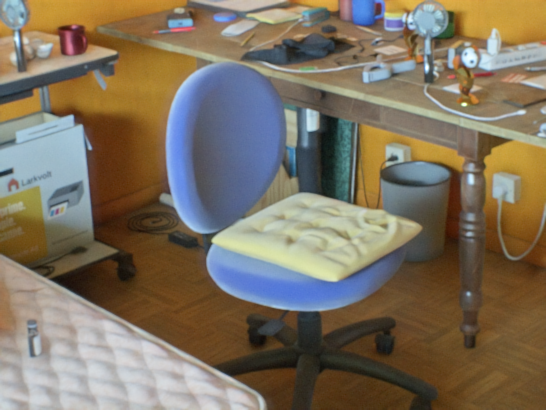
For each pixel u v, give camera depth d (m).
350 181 4.413
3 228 3.718
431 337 3.536
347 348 3.493
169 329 3.641
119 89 4.351
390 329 3.439
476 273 3.358
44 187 3.793
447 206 4.024
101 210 4.416
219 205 3.100
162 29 4.104
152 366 2.381
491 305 3.712
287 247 2.931
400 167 4.116
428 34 3.332
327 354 3.169
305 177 4.244
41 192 3.789
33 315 2.603
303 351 3.171
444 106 3.197
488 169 4.006
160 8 4.396
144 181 4.541
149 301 3.821
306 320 3.145
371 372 3.123
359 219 3.067
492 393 3.236
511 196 3.916
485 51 3.540
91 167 4.346
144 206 4.560
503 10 3.780
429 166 4.106
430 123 3.313
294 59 3.666
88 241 3.973
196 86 2.980
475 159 3.219
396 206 3.963
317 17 4.108
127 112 4.403
